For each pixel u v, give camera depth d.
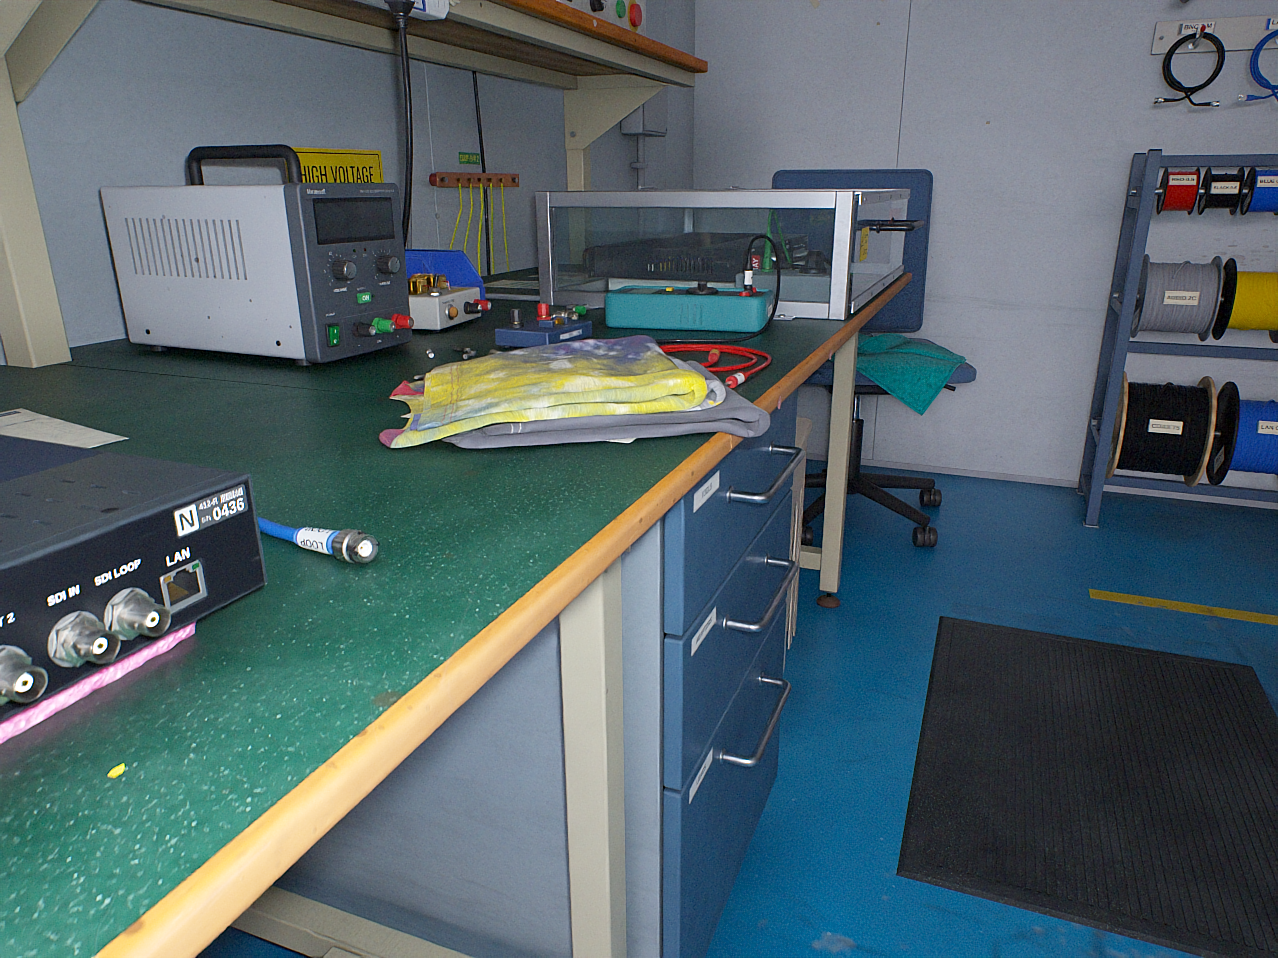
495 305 1.206
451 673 0.298
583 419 0.552
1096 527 2.290
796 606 1.734
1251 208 2.060
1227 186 2.054
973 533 2.256
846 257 1.039
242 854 0.217
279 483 0.485
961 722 1.458
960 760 1.360
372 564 0.381
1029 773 1.331
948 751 1.383
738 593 0.888
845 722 1.464
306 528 0.395
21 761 0.251
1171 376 2.414
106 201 0.825
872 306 1.194
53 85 0.902
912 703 1.517
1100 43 2.246
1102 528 2.286
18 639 0.245
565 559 0.385
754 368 0.758
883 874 1.141
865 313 1.134
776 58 2.542
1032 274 2.465
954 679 1.583
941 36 2.372
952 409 2.657
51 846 0.218
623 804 0.740
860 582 1.980
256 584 0.323
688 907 0.847
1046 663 1.637
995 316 2.534
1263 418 2.148
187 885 0.207
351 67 1.296
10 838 0.221
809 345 0.897
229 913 0.212
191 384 0.729
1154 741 1.405
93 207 0.956
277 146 0.799
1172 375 2.412
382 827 0.937
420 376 0.728
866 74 2.468
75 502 0.285
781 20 2.507
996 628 1.764
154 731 0.264
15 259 0.774
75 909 0.199
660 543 0.705
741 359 0.826
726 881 0.995
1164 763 1.353
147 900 0.202
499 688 0.814
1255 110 2.171
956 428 2.670
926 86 2.421
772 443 0.945
